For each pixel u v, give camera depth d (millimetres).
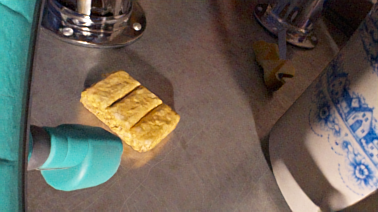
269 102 276
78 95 199
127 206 157
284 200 199
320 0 359
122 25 263
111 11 241
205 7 378
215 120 231
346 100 151
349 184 147
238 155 213
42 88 192
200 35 320
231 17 385
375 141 133
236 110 250
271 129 248
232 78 283
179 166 187
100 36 245
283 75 301
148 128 180
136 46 263
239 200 186
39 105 182
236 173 200
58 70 209
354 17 503
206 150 205
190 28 323
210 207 175
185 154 196
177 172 184
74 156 84
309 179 170
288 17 385
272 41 378
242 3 436
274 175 212
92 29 245
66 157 82
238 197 187
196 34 319
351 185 146
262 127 246
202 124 222
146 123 182
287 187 187
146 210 159
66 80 205
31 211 136
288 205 197
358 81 146
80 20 235
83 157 89
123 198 159
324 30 489
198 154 200
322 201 154
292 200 183
